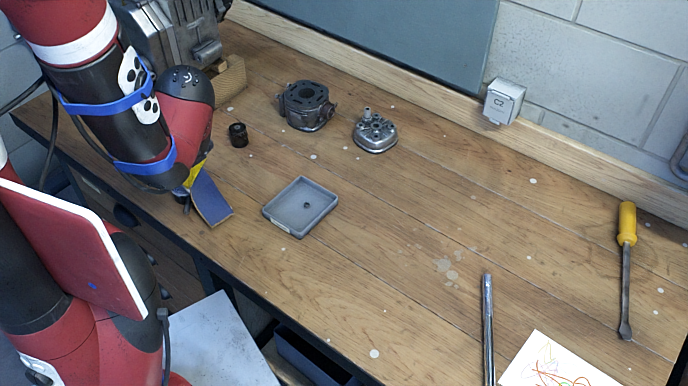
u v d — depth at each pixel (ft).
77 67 1.818
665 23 3.033
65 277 1.751
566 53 3.508
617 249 3.551
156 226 3.818
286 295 3.355
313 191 3.893
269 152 4.179
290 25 4.902
